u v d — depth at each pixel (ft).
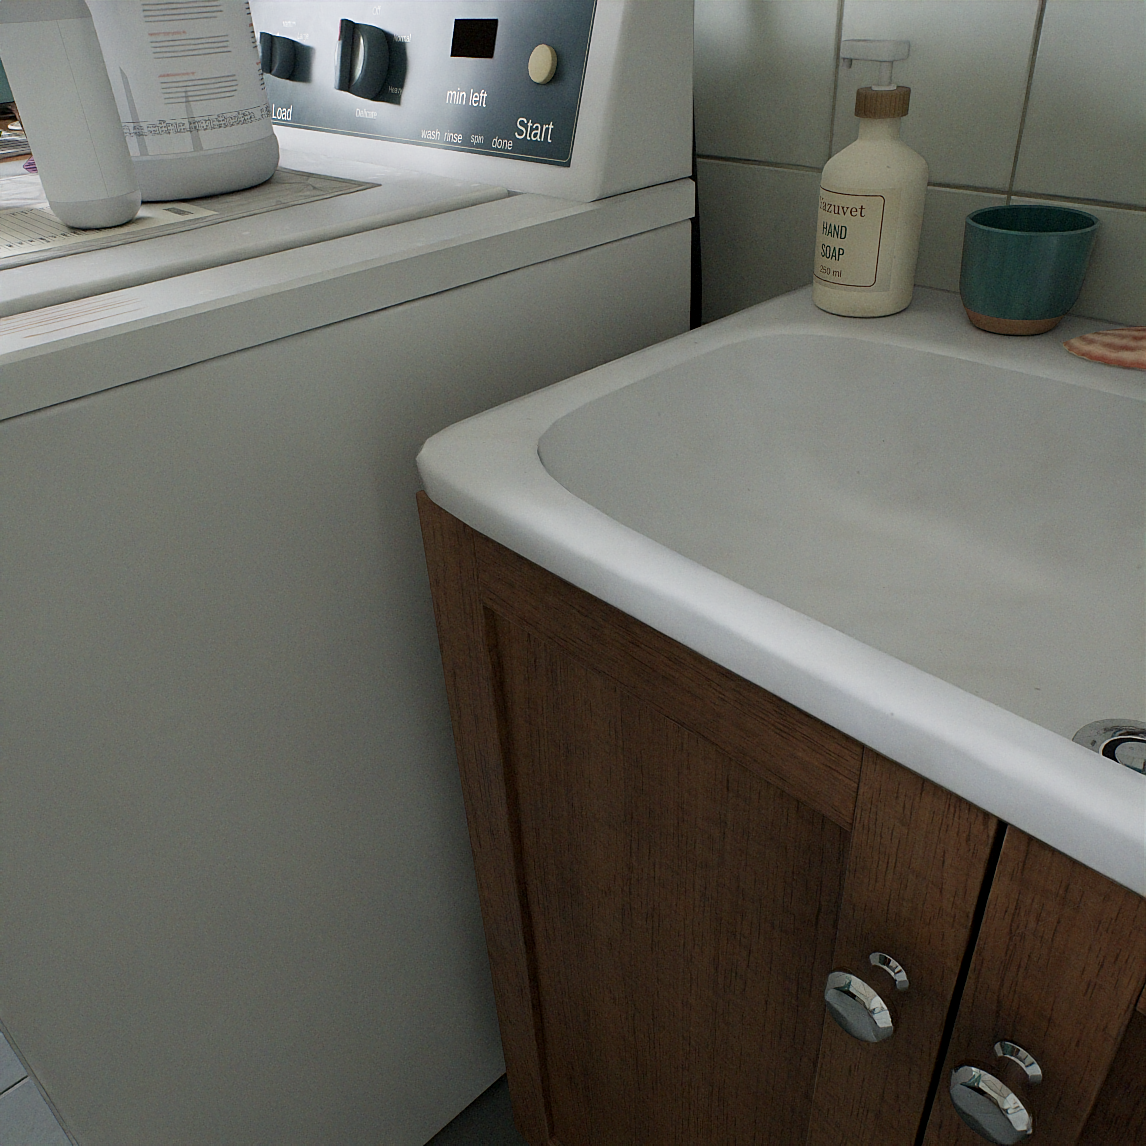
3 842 1.863
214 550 1.945
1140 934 1.048
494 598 1.811
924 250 2.453
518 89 2.429
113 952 2.134
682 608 1.346
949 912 1.252
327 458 2.049
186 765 2.086
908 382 2.176
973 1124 1.222
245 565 2.007
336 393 2.006
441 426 2.228
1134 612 1.943
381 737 2.461
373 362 2.040
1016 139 2.191
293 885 2.438
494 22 2.459
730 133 2.737
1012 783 1.045
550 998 2.493
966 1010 1.303
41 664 1.787
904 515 2.263
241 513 1.956
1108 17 1.968
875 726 1.161
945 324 2.228
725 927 1.722
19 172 3.006
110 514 1.773
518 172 2.466
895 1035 1.440
